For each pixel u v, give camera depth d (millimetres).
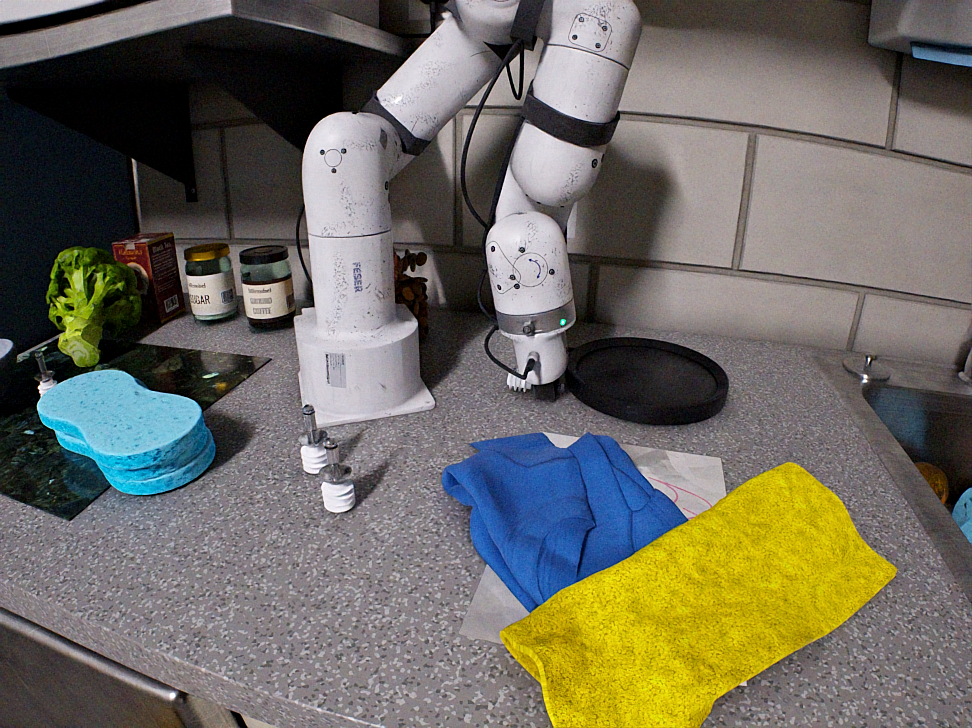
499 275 490
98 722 370
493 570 347
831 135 619
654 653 267
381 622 307
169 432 402
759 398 578
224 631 290
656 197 706
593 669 266
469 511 404
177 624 289
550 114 418
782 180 659
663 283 752
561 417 535
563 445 489
